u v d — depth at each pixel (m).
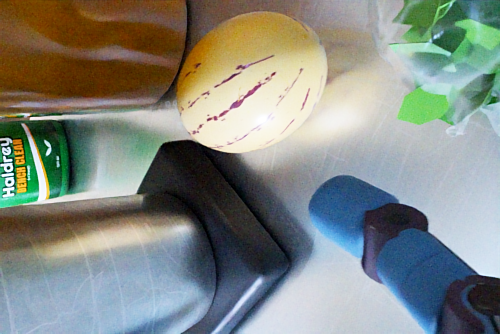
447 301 0.094
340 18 0.259
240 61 0.223
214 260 0.300
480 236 0.226
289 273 0.307
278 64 0.221
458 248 0.233
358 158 0.263
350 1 0.254
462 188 0.228
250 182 0.319
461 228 0.231
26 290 0.202
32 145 0.446
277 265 0.291
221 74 0.228
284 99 0.227
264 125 0.235
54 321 0.210
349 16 0.256
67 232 0.231
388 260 0.113
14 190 0.438
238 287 0.292
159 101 0.372
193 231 0.294
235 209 0.309
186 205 0.310
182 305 0.277
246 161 0.319
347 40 0.258
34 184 0.451
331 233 0.134
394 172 0.250
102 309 0.230
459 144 0.226
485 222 0.223
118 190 0.427
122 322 0.240
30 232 0.218
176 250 0.276
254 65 0.222
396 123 0.246
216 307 0.308
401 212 0.123
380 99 0.250
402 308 0.257
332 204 0.133
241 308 0.302
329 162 0.276
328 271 0.286
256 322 0.333
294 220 0.299
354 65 0.257
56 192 0.474
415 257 0.108
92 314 0.226
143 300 0.251
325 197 0.135
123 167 0.417
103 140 0.433
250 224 0.305
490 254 0.224
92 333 0.225
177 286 0.272
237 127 0.237
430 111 0.193
